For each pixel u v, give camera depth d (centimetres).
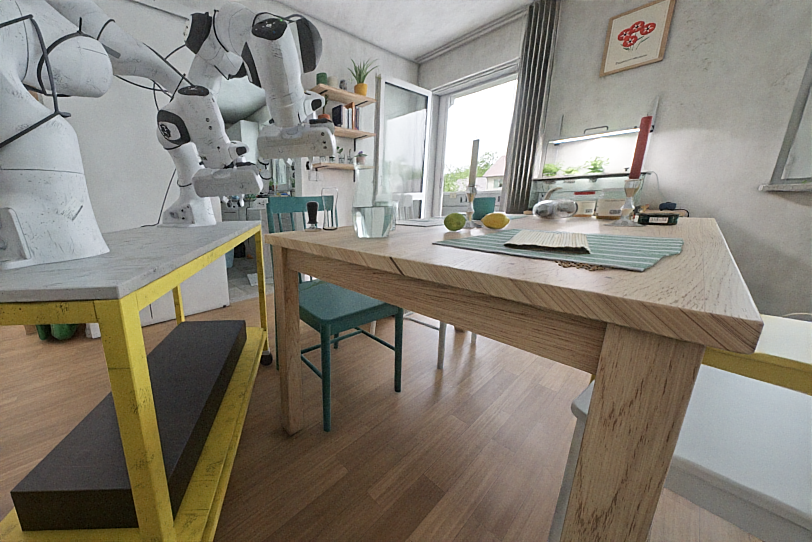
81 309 29.2
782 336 72.6
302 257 79.0
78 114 155.5
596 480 31.3
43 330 170.5
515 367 134.8
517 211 255.9
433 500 76.6
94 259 43.3
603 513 31.2
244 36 70.5
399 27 253.3
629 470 29.0
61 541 51.7
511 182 255.1
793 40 151.5
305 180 257.9
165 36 173.3
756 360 66.6
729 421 46.5
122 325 29.5
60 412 113.8
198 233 78.2
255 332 133.0
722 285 28.9
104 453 58.7
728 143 171.5
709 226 75.8
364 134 267.9
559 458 87.7
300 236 80.2
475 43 274.9
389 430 100.2
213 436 74.1
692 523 69.6
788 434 43.7
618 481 29.8
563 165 225.9
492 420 103.3
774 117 158.7
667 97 187.3
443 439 95.8
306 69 62.5
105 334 29.7
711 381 56.3
